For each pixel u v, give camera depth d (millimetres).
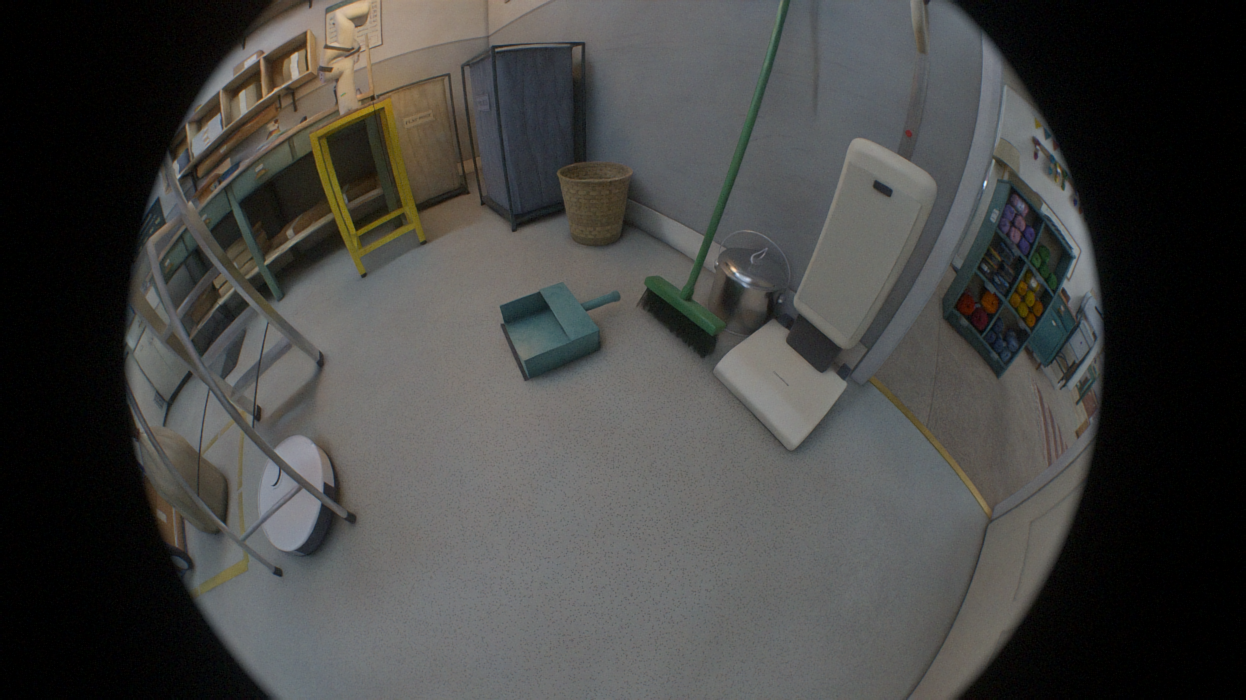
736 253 851
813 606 399
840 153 532
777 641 361
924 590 320
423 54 1179
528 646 377
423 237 1279
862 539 478
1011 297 584
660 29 651
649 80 841
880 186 351
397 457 619
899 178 313
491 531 534
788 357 748
